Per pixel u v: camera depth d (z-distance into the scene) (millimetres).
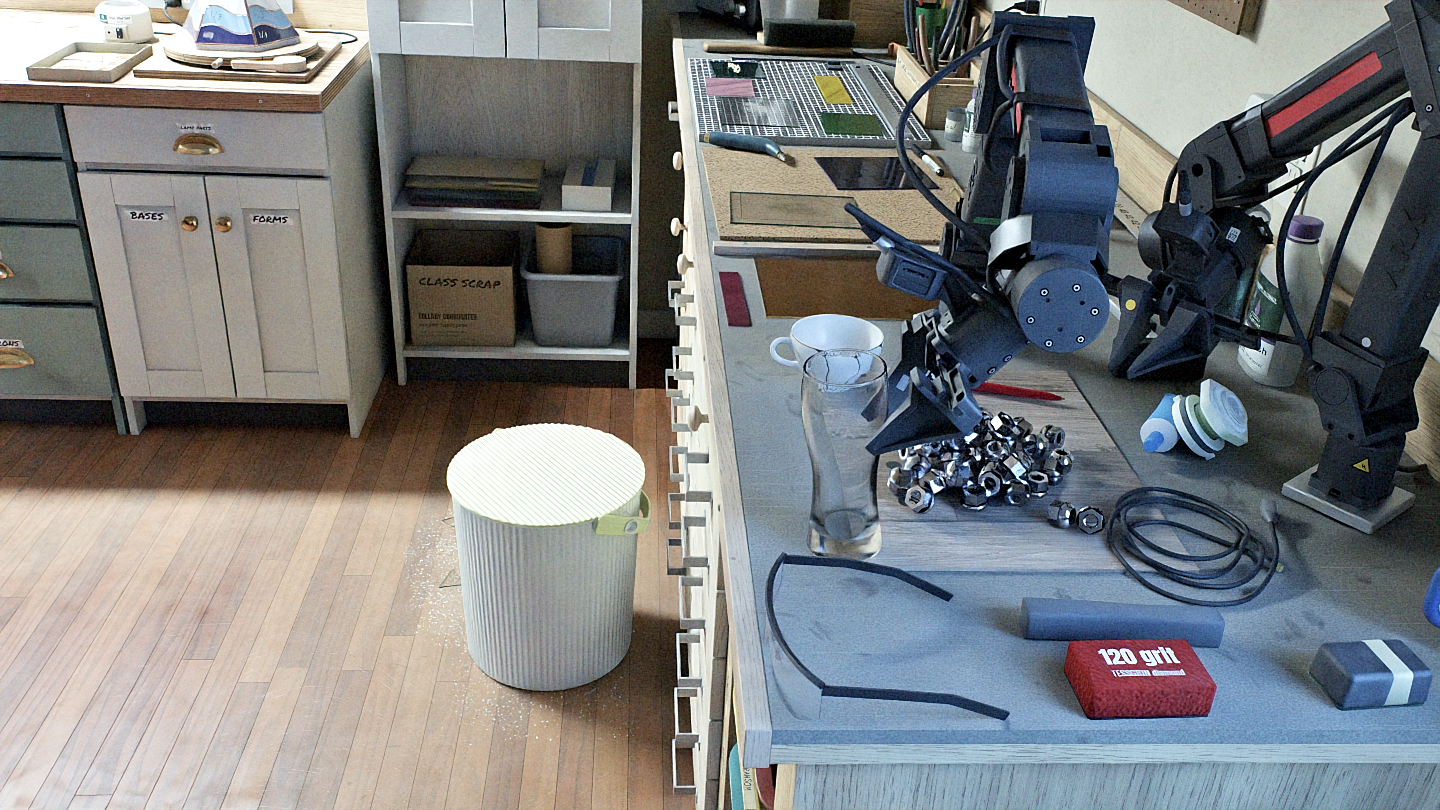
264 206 2666
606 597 2162
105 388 2844
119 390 2880
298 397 2881
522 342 3236
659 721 2153
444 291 3124
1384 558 1076
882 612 974
